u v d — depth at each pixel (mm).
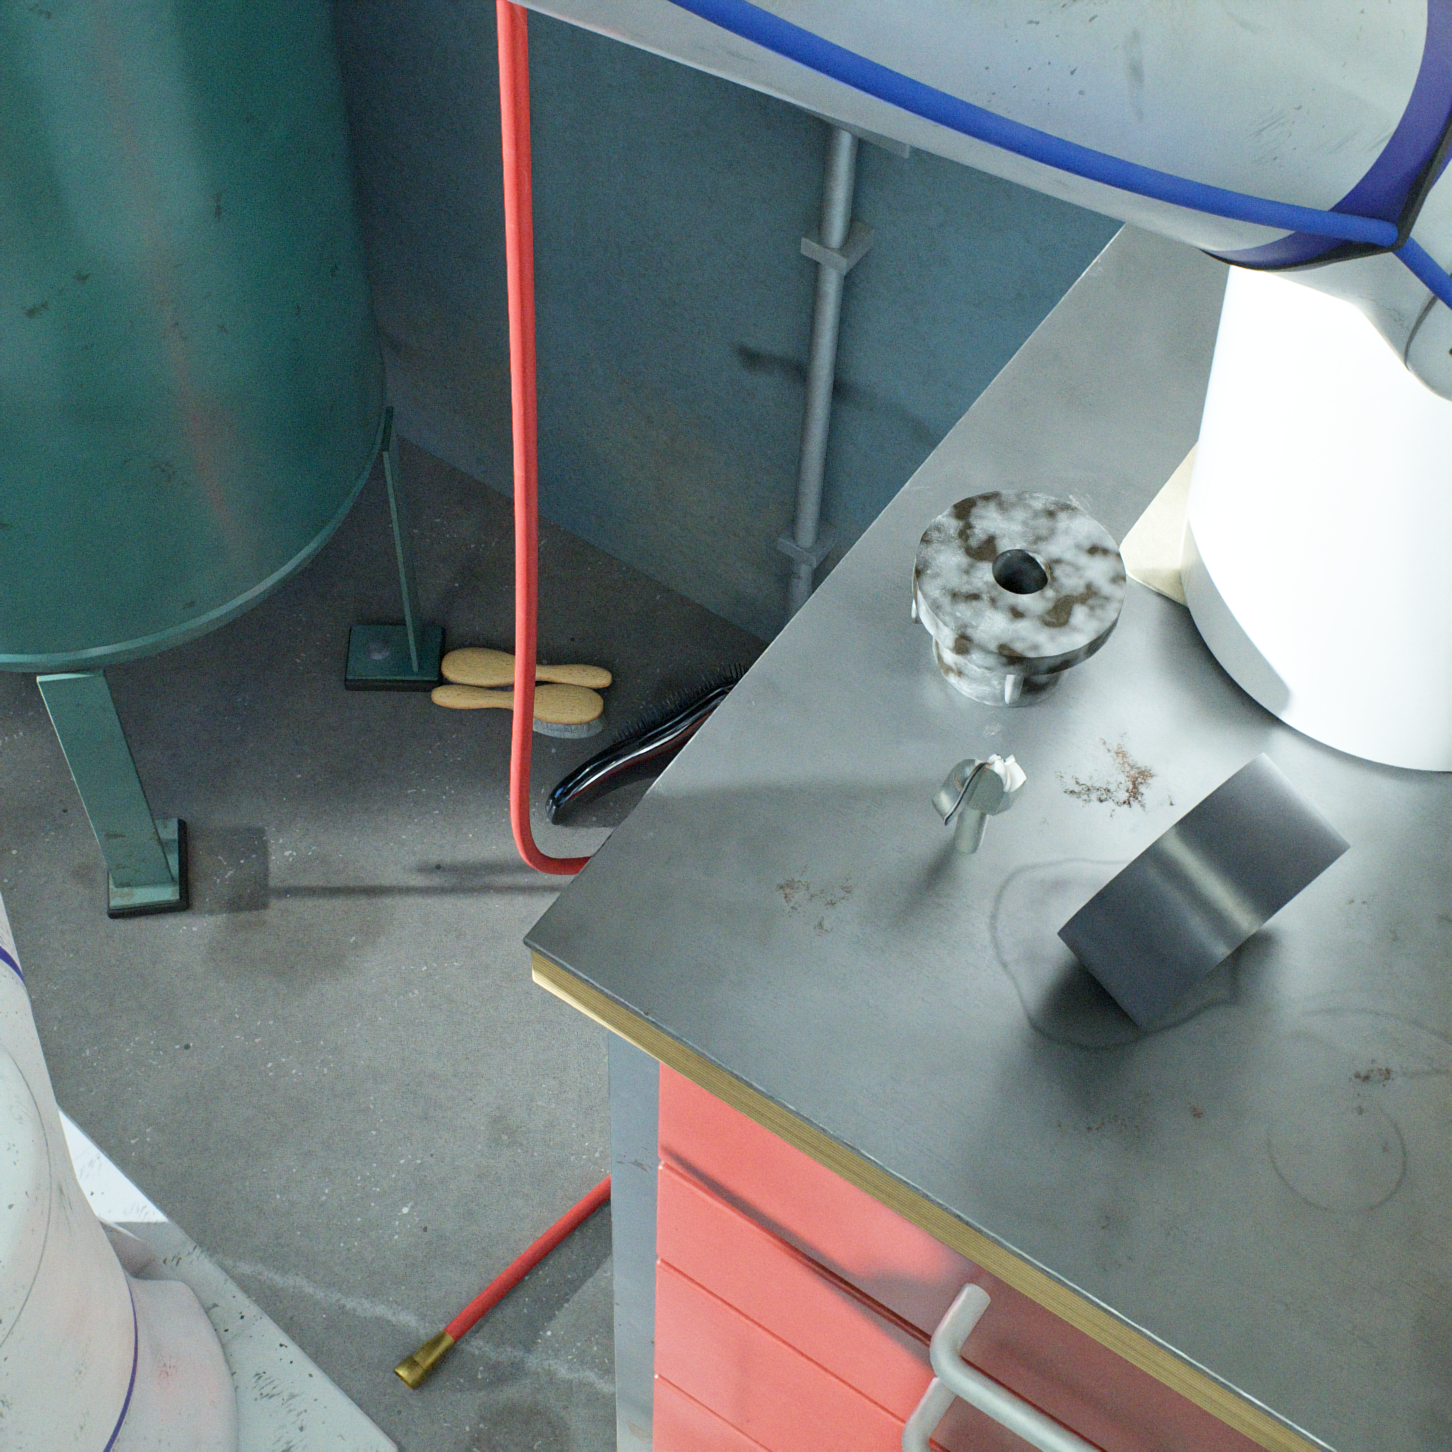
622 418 2046
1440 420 827
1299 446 897
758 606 2133
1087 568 1007
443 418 2226
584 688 2095
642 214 1827
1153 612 1067
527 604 1531
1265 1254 891
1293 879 859
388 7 1831
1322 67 531
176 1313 890
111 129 1348
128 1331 809
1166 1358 886
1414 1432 853
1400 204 578
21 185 1344
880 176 1639
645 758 2026
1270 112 530
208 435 1588
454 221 1984
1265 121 532
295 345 1611
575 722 2078
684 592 2192
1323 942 971
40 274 1401
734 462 1993
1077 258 1583
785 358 1850
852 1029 940
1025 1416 936
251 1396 924
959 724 1028
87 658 1707
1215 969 962
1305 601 956
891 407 1815
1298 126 538
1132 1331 887
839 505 1947
